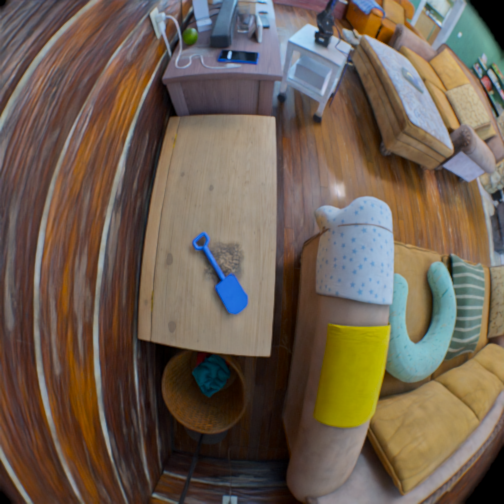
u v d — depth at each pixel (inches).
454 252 39.29
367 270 16.19
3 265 5.75
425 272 23.46
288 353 38.05
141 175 24.53
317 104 48.18
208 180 25.49
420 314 22.28
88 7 6.15
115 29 11.00
